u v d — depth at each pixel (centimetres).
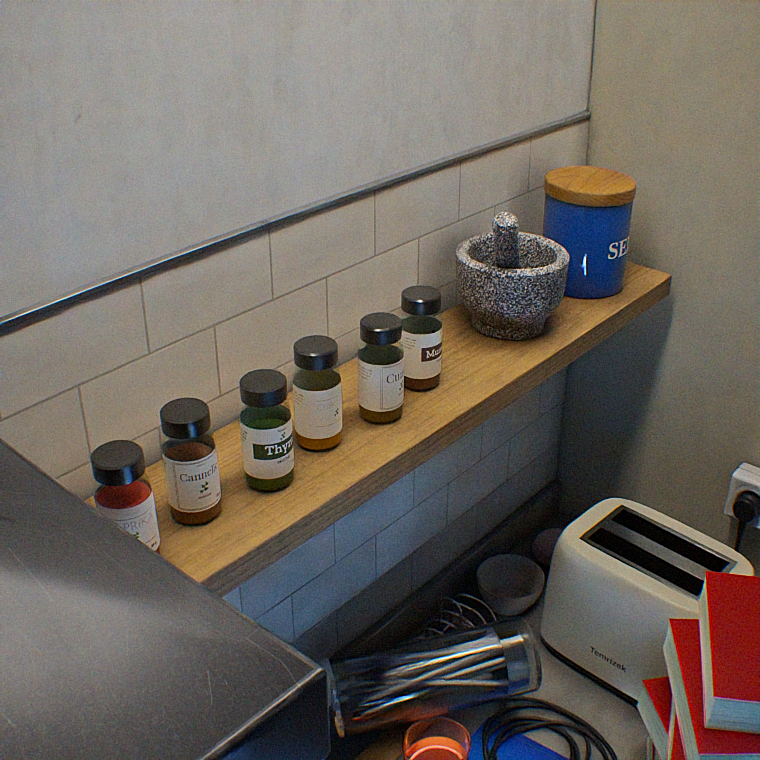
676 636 102.8
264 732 32.5
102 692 30.3
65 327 76.3
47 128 69.9
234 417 95.1
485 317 107.9
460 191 112.0
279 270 93.3
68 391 78.5
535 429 147.1
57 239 73.9
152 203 80.0
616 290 120.4
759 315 123.6
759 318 123.7
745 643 95.2
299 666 34.1
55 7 66.8
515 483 147.8
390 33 95.3
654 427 141.8
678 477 142.0
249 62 82.8
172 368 86.7
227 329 90.5
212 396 91.8
